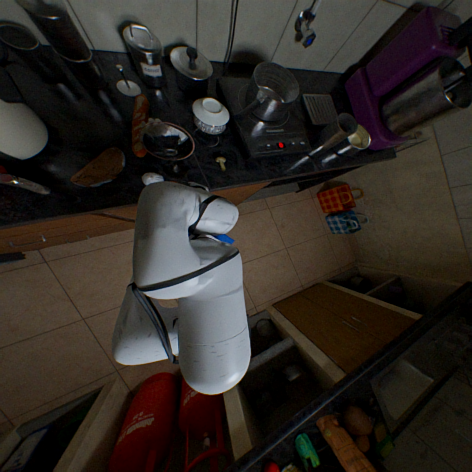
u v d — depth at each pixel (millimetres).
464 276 1131
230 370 132
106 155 411
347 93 697
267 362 1015
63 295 1021
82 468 717
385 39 604
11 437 893
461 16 590
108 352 1092
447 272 1203
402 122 613
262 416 997
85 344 1053
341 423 675
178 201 145
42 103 384
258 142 503
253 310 1450
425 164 1056
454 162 943
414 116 580
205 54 497
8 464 808
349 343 902
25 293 964
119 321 201
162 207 135
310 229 1679
